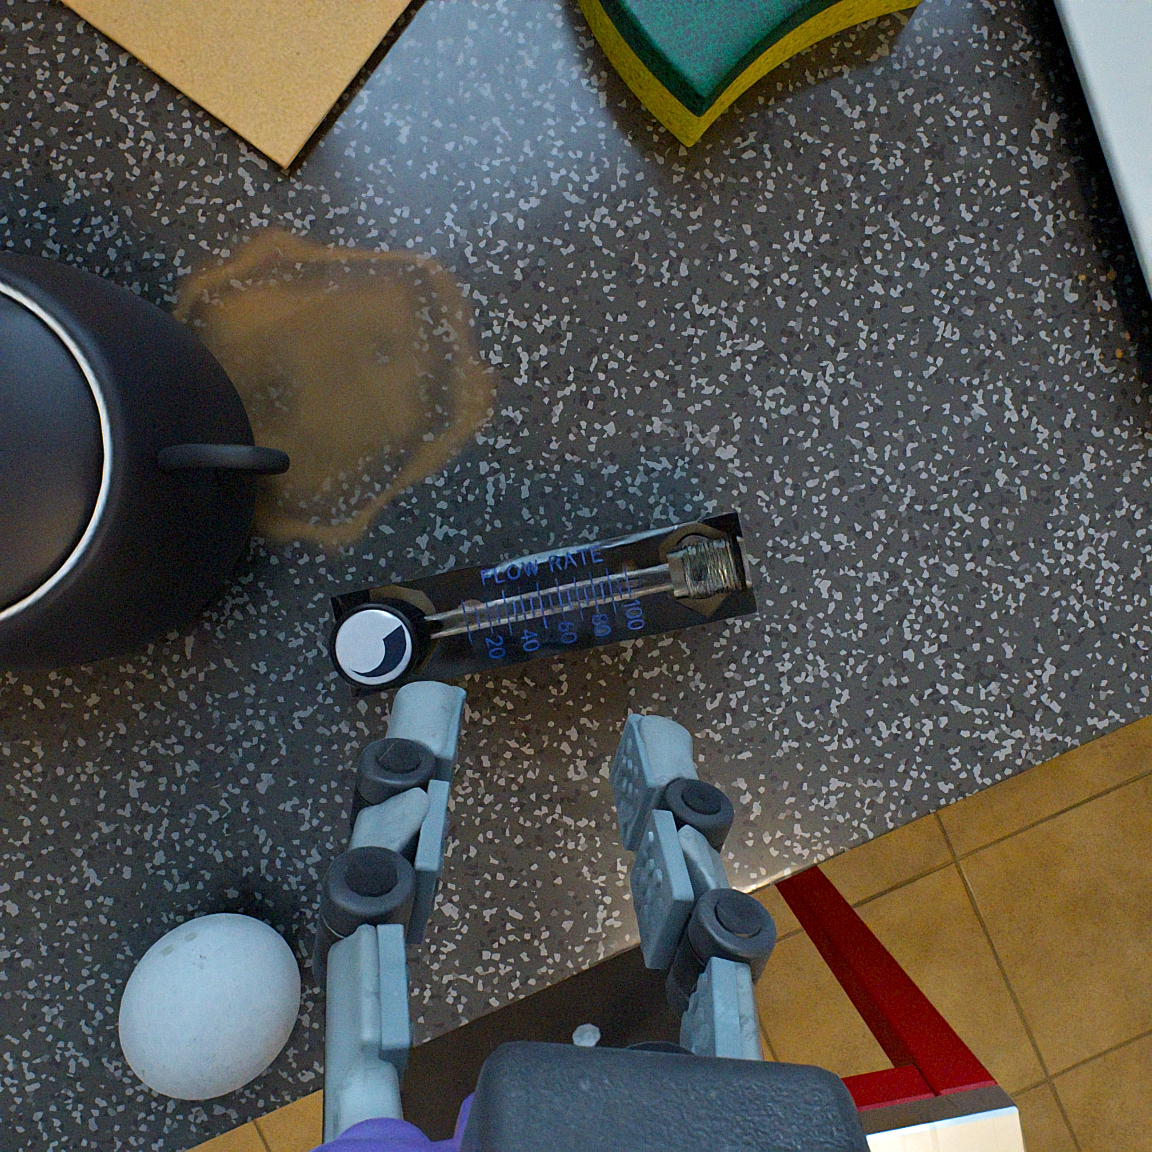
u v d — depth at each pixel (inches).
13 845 9.44
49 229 9.27
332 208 9.38
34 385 6.59
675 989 5.31
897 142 9.61
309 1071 9.63
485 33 9.40
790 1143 2.61
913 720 9.79
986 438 9.74
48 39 9.22
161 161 9.30
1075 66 9.09
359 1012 4.13
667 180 9.52
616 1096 2.61
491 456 9.52
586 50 9.44
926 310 9.67
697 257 9.55
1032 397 9.74
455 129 9.41
